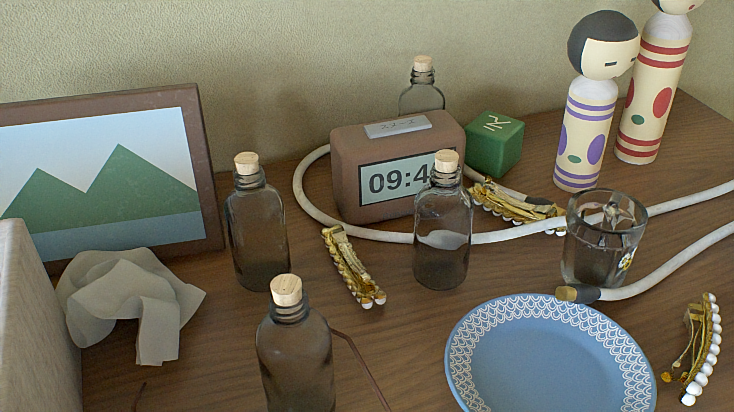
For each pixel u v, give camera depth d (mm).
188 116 435
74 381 371
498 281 456
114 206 451
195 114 436
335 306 439
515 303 415
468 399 357
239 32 514
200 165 451
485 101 630
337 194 506
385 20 548
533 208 493
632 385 366
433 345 410
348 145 469
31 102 416
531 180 555
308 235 501
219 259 480
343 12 532
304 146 595
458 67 598
